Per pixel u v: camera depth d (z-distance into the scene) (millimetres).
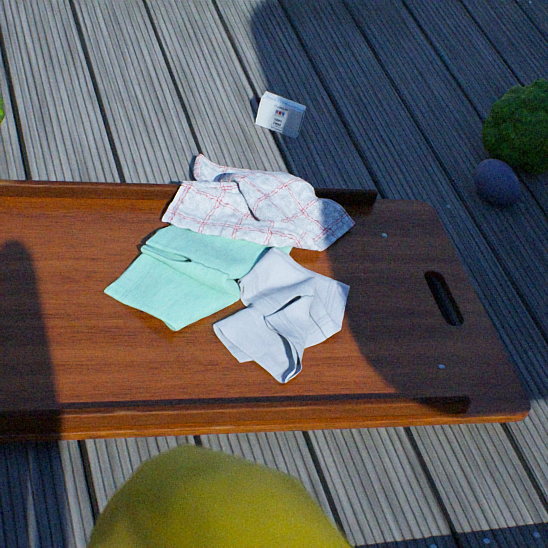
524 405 1357
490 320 1513
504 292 1563
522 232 1677
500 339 1489
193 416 1219
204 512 241
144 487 282
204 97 1765
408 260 1515
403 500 1258
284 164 1679
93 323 1309
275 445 1276
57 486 1176
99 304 1334
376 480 1271
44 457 1199
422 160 1761
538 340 1504
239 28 1943
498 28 2143
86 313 1318
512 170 1693
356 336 1385
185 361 1295
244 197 1494
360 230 1541
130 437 1210
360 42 1994
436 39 2061
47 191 1446
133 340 1302
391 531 1223
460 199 1722
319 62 1914
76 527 1144
